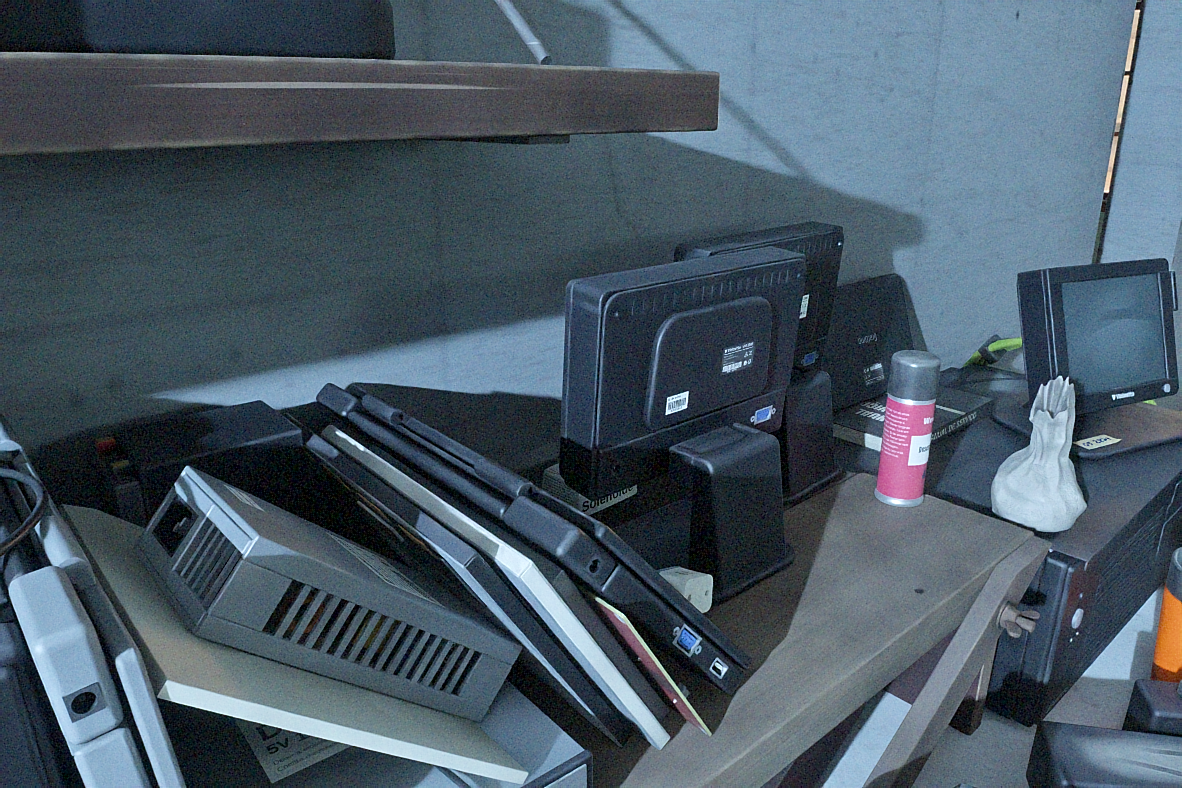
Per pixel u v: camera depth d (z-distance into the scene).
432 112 0.310
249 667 0.285
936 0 0.907
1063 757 0.596
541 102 0.341
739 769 0.426
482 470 0.404
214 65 0.257
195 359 0.485
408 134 0.306
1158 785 0.568
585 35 0.611
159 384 0.475
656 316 0.514
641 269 0.536
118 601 0.275
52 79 0.230
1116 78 1.304
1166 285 0.880
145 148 0.251
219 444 0.424
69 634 0.214
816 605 0.552
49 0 0.270
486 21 0.555
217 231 0.476
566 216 0.641
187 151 0.455
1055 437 0.664
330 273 0.527
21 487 0.344
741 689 0.472
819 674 0.484
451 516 0.375
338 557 0.338
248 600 0.292
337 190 0.517
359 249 0.536
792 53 0.769
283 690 0.282
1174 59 1.672
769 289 0.582
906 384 0.656
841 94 0.834
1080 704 0.740
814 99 0.807
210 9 0.300
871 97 0.869
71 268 0.432
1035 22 1.074
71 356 0.442
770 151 0.782
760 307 0.572
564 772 0.360
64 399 0.444
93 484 0.465
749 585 0.565
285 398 0.528
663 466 0.568
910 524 0.659
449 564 0.353
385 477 0.418
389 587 0.338
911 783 0.557
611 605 0.386
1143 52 1.711
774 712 0.454
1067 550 0.649
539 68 0.336
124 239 0.445
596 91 0.358
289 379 0.527
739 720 0.448
